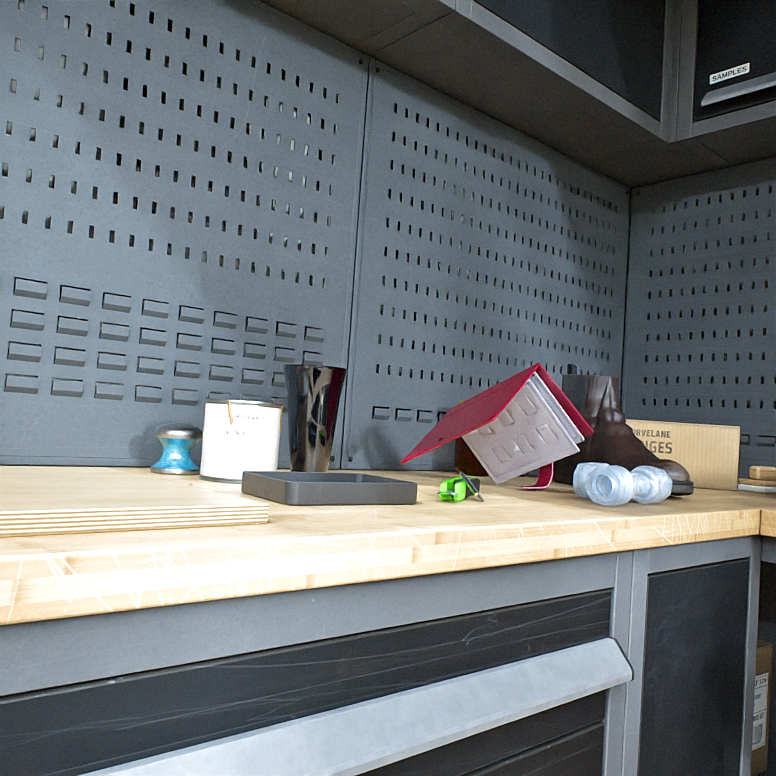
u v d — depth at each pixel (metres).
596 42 1.308
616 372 1.719
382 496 0.707
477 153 1.388
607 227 1.688
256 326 1.064
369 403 1.215
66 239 0.892
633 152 1.544
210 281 1.021
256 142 1.068
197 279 1.008
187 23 0.994
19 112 0.855
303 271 1.125
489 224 1.413
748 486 1.349
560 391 0.991
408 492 0.726
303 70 1.122
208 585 0.437
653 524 0.787
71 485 0.564
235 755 0.451
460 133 1.356
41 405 0.874
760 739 1.356
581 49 1.277
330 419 0.956
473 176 1.381
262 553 0.462
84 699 0.403
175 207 0.985
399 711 0.541
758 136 1.424
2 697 0.377
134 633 0.420
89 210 0.910
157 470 0.886
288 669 0.492
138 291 0.952
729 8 1.409
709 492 1.246
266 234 1.080
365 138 1.204
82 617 0.401
